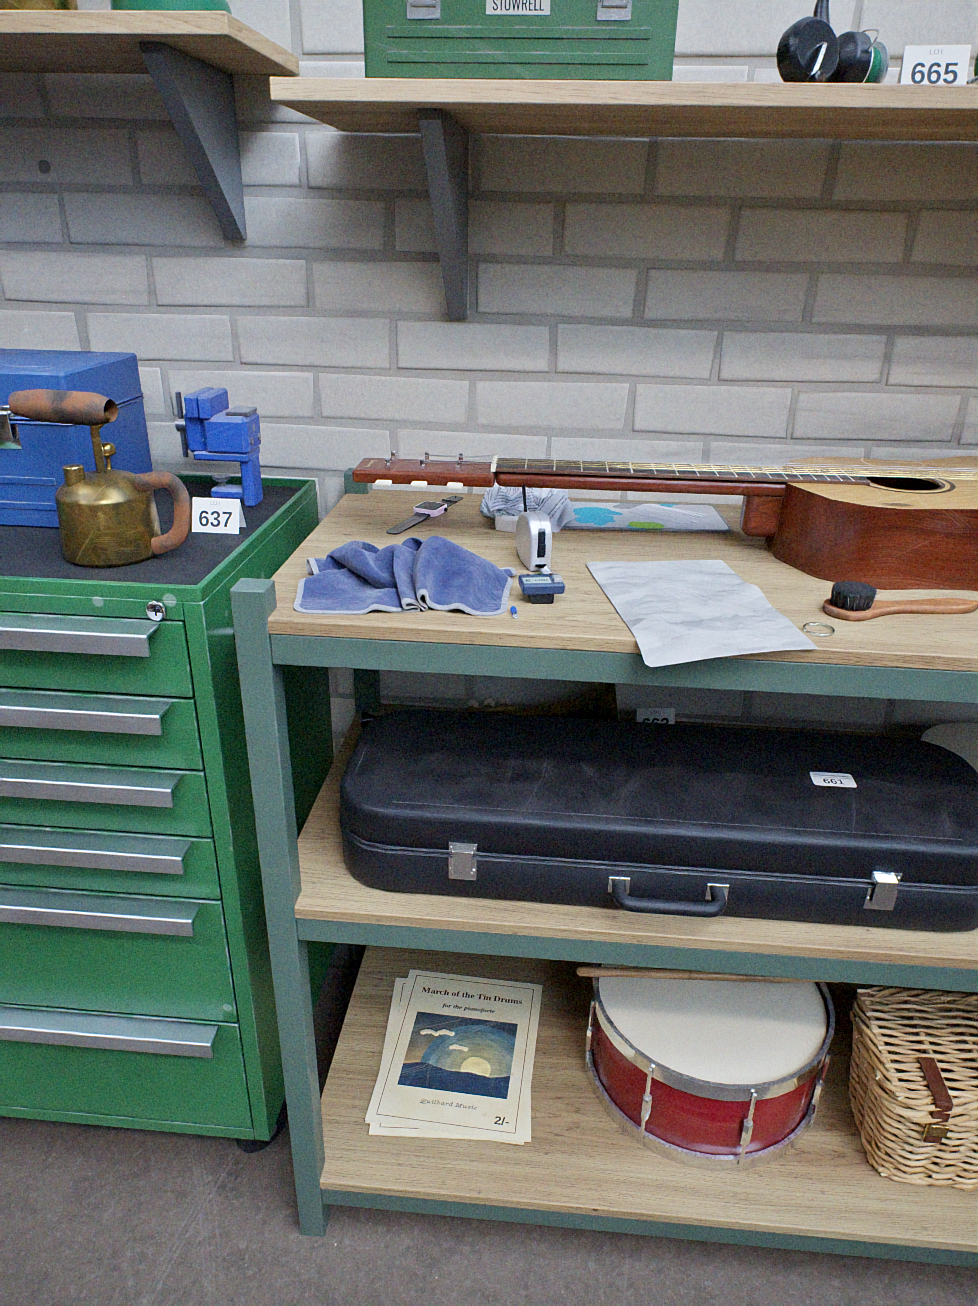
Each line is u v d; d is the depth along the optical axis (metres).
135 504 1.005
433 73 0.883
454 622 0.893
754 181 1.148
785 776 1.098
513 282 1.221
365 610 0.906
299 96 0.886
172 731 1.014
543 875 1.036
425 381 1.289
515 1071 1.415
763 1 1.067
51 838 1.076
